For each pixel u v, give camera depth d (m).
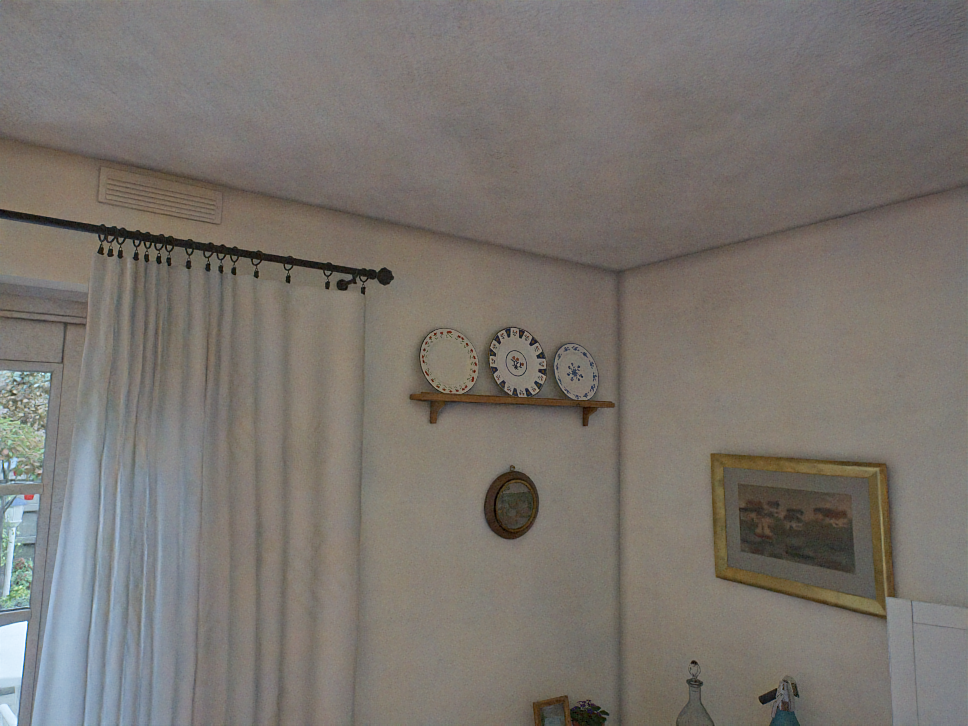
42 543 1.467
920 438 1.554
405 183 1.555
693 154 1.360
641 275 2.321
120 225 1.467
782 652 1.795
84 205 1.429
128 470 1.339
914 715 1.364
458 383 1.924
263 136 1.315
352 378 1.643
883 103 1.139
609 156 1.377
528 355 2.114
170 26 0.955
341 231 1.776
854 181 1.495
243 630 1.467
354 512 1.626
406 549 1.824
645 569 2.211
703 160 1.390
